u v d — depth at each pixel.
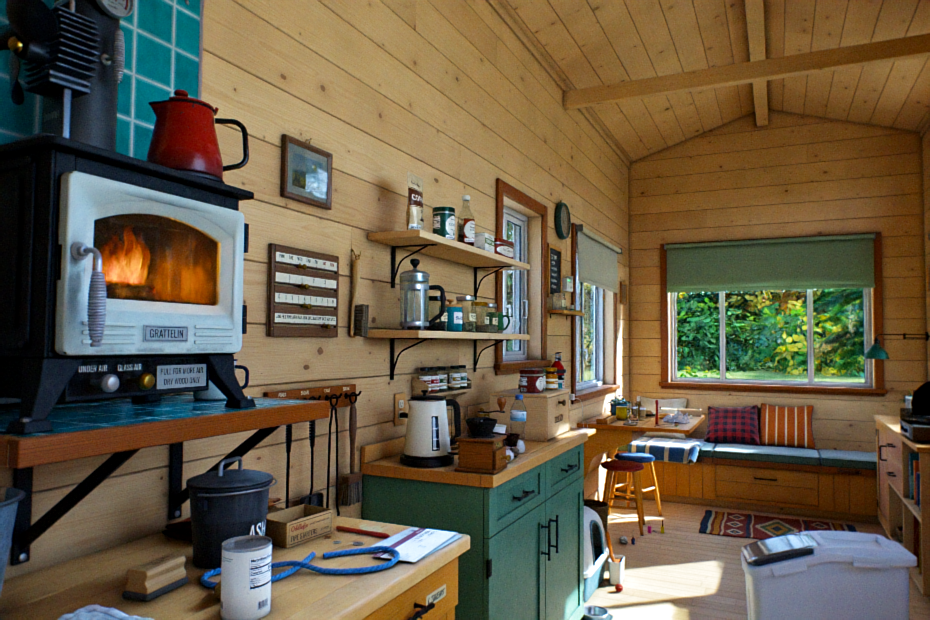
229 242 1.172
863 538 2.701
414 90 2.556
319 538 1.435
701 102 5.281
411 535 1.446
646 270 6.149
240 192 1.188
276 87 1.855
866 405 5.357
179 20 1.504
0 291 0.942
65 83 0.929
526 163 3.697
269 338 1.809
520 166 3.610
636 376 6.146
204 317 1.113
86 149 0.923
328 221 2.055
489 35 3.237
